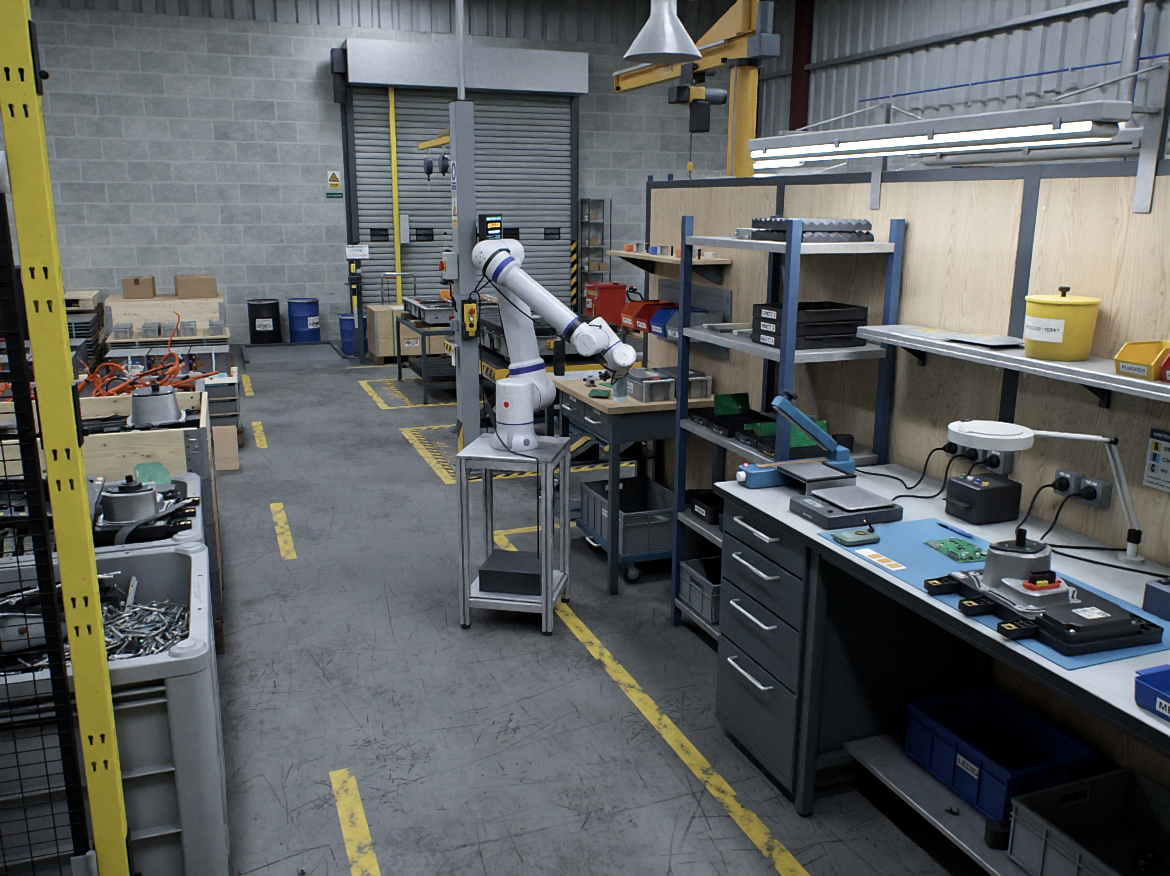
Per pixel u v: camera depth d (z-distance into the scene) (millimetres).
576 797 3009
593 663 3884
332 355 11319
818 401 3869
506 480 6432
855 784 3045
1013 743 2866
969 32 10339
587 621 4274
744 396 3940
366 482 6371
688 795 3022
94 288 11794
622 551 4615
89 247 11679
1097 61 9015
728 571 3192
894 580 2362
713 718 3474
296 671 3806
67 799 1996
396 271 12791
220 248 12195
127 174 11652
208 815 2292
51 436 1832
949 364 3161
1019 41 9844
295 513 5731
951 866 2704
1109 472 2621
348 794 3018
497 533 5401
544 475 3960
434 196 12926
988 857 2438
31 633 2566
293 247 12499
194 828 2284
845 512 2745
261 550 5122
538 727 3409
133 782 2241
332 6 12182
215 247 12172
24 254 1751
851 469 3228
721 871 2679
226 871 2370
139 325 10549
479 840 2804
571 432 7637
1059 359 2547
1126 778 2523
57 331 1795
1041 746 2765
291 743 3301
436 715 3485
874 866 2702
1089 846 2463
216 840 2319
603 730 3392
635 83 10774
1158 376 2277
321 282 12717
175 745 2224
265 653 3956
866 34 12059
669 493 4936
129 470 3674
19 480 3133
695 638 4112
